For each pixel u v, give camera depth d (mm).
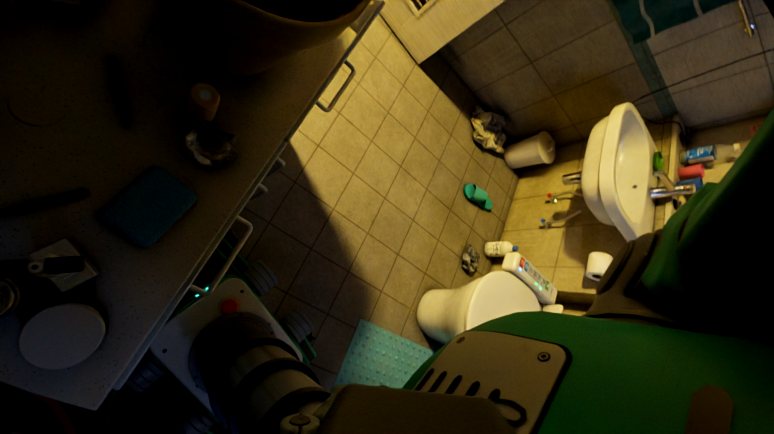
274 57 396
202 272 1102
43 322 312
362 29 641
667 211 1405
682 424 141
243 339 612
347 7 394
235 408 458
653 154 1515
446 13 1478
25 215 340
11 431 780
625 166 1535
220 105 462
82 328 328
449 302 1413
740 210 155
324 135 1414
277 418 385
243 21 297
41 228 346
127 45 404
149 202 386
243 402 459
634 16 1280
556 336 219
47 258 262
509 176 2183
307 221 1336
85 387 356
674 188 1361
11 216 333
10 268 246
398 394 61
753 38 1237
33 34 353
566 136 2034
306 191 1345
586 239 1628
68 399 347
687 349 170
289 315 953
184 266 420
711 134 1599
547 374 193
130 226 374
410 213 1655
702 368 157
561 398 178
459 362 240
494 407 59
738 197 151
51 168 355
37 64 354
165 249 410
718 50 1332
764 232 153
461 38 1759
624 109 1344
